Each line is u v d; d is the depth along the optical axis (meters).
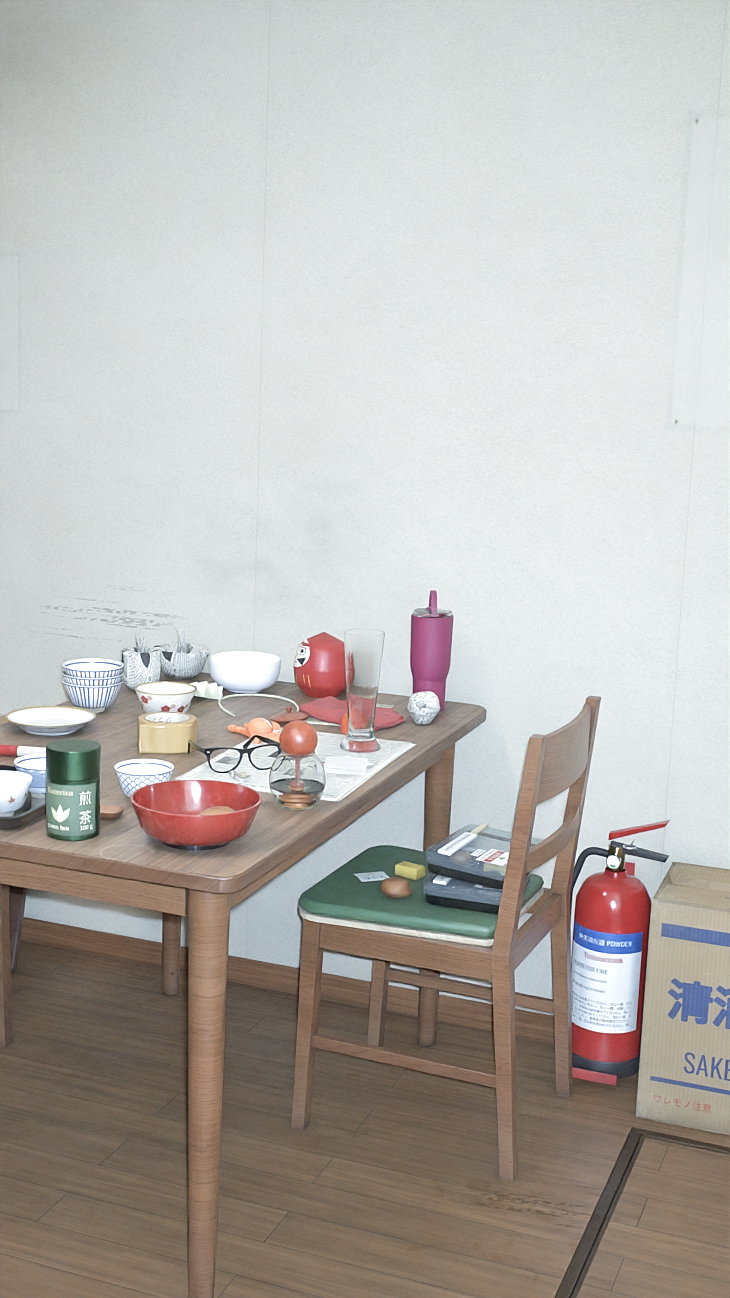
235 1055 3.194
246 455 3.356
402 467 3.232
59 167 3.412
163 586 3.479
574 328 3.059
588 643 3.147
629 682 3.129
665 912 2.909
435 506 3.220
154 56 3.291
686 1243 2.566
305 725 2.412
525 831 2.629
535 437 3.121
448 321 3.149
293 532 3.344
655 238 2.977
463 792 3.295
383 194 3.157
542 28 2.993
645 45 2.929
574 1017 3.117
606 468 3.079
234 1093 3.029
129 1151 2.794
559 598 3.154
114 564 3.516
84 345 3.458
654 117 2.943
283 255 3.255
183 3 3.249
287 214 3.238
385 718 2.989
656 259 2.982
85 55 3.348
